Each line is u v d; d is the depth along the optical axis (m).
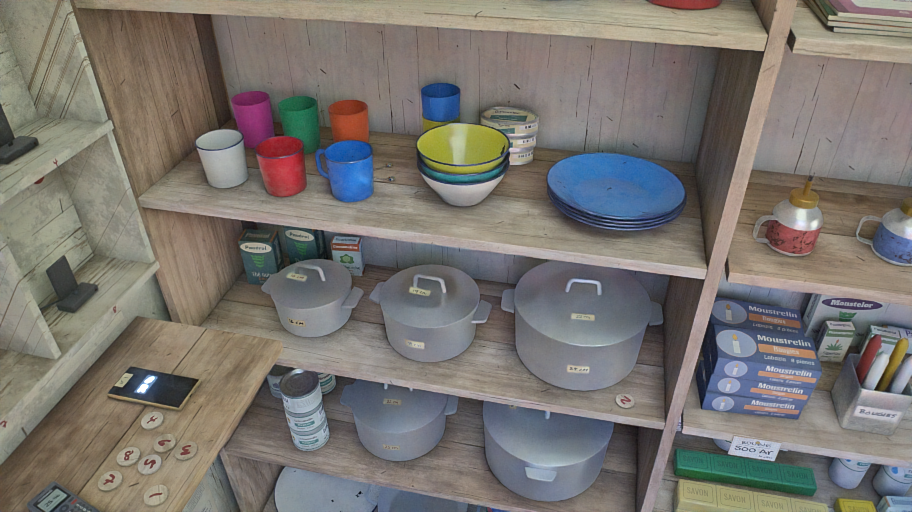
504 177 1.173
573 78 1.174
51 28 0.849
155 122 1.145
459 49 1.189
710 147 1.068
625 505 1.402
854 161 1.144
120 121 1.059
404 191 1.135
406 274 1.320
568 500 1.413
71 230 1.035
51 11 0.834
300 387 1.437
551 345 1.159
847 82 1.071
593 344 1.131
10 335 0.882
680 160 1.218
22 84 0.907
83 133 0.893
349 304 1.307
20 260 0.944
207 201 1.112
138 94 1.092
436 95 1.198
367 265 1.531
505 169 1.089
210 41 1.272
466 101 1.245
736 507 1.323
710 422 1.154
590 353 1.143
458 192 1.040
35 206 0.958
